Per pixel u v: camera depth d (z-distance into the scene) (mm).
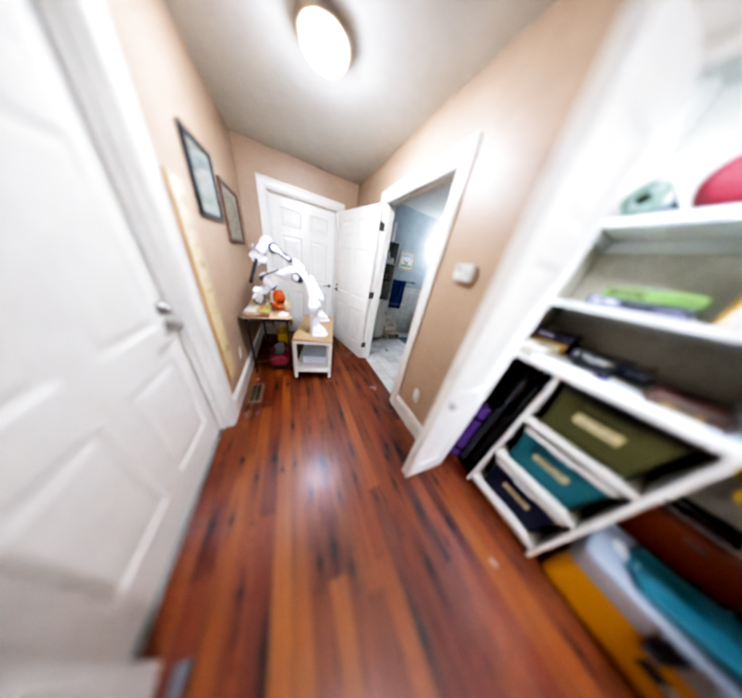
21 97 420
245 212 2134
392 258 2902
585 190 502
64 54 497
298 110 1373
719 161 794
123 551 585
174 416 863
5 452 364
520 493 1030
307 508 1017
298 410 1635
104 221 598
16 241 403
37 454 408
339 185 2371
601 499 769
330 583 797
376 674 636
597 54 568
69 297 489
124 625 570
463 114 995
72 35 494
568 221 546
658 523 859
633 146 489
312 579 798
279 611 713
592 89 406
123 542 587
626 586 704
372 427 1614
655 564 762
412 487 1219
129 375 644
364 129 1430
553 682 683
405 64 930
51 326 446
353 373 2349
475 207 965
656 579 726
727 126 776
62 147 499
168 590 710
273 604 724
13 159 403
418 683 636
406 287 3666
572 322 1244
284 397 1748
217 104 1480
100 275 571
